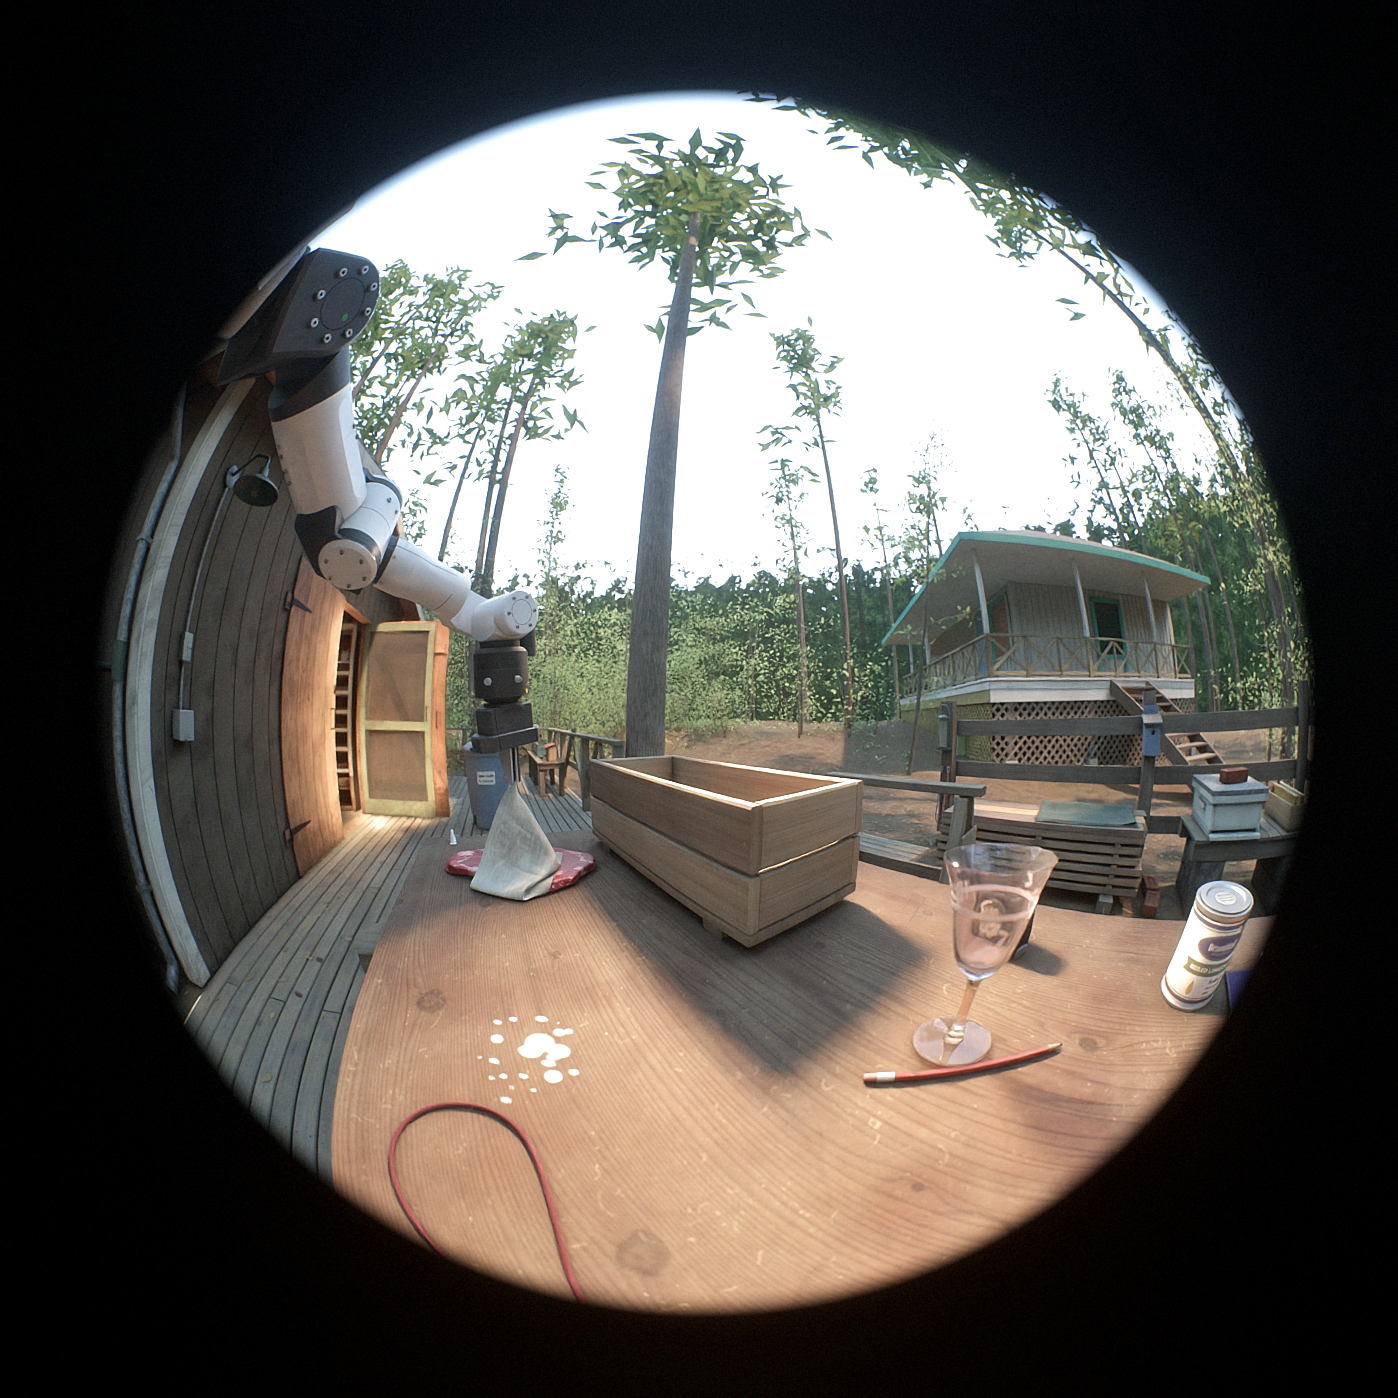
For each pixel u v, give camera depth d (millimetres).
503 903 438
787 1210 57
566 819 3585
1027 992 186
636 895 512
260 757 996
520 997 254
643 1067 191
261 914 685
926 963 289
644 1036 227
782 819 381
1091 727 1558
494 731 490
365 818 2608
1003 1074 111
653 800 522
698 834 428
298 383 86
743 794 656
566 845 719
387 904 1357
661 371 3088
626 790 601
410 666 3026
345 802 2803
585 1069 180
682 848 458
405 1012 179
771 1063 194
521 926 386
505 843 507
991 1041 151
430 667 3095
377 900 1356
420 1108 88
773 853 372
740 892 362
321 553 225
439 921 351
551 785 5429
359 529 248
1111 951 165
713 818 404
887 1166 74
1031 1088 82
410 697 3017
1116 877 926
